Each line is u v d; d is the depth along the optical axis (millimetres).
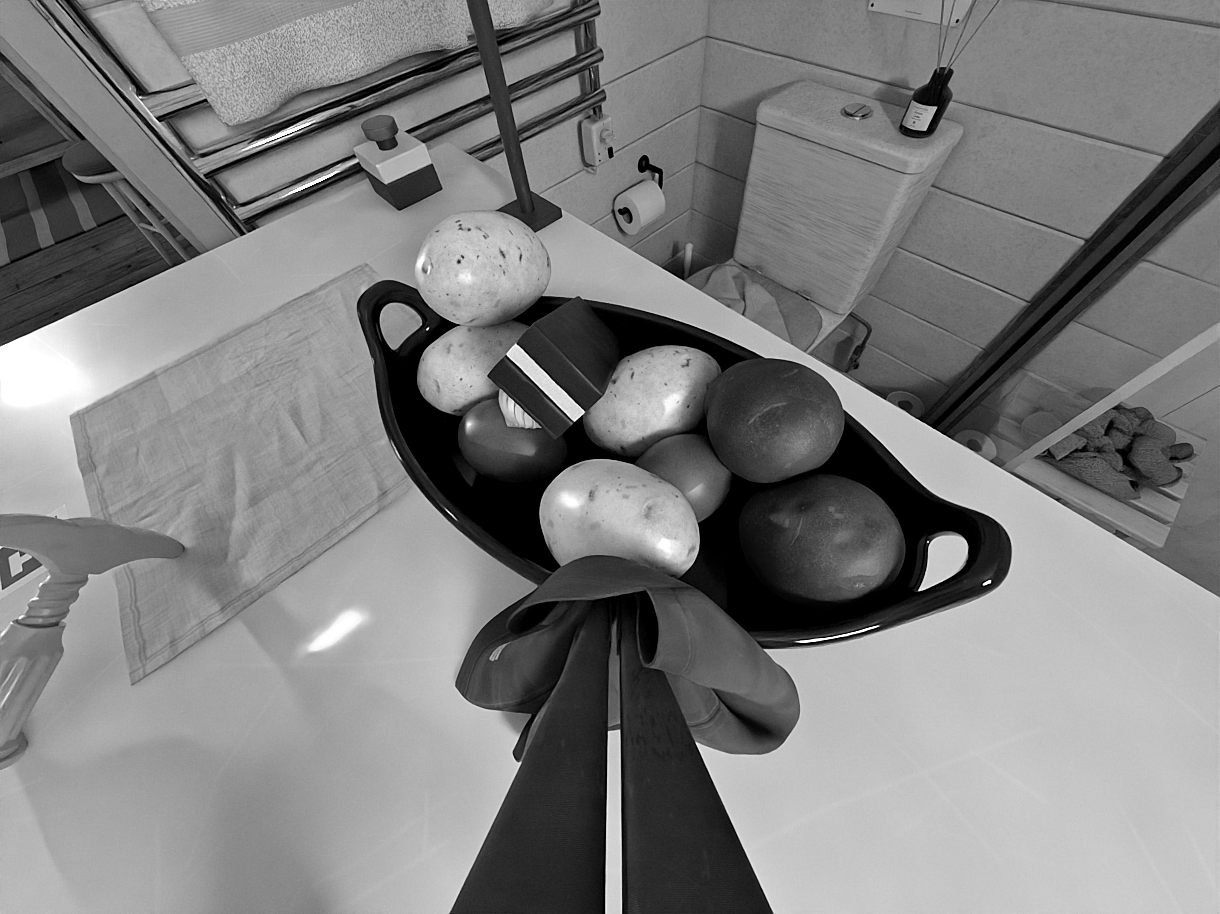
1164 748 228
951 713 242
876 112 854
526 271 274
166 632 295
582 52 881
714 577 273
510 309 284
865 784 229
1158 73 638
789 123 878
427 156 531
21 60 514
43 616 259
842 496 210
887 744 237
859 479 260
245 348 435
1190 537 971
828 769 233
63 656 292
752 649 176
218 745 259
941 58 728
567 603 196
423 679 270
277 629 291
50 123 2552
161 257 2172
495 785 240
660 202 1145
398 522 326
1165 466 752
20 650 250
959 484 311
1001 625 263
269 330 447
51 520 252
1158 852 209
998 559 175
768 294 1060
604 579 174
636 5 899
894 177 809
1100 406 284
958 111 820
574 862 99
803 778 232
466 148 839
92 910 224
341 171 648
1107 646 254
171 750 259
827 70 930
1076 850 211
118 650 291
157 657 287
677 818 108
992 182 847
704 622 159
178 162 552
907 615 190
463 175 583
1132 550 280
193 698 273
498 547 229
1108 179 737
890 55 840
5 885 232
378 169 505
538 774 116
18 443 392
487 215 260
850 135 819
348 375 406
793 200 979
